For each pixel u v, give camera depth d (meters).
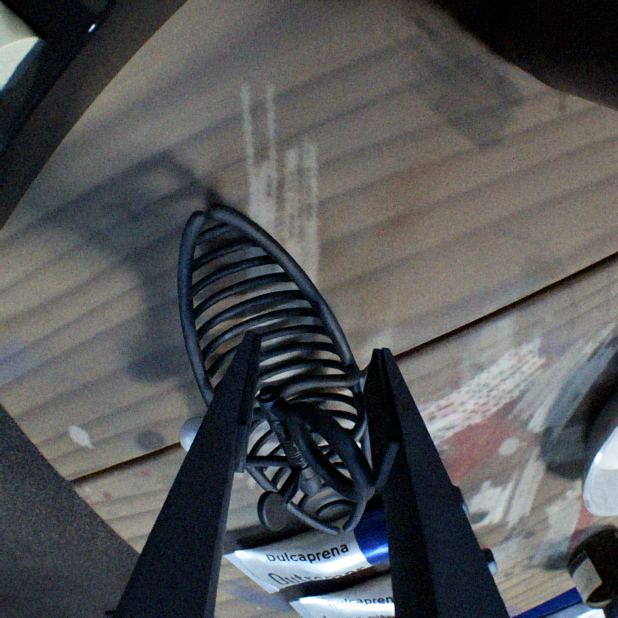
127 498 0.182
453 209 0.143
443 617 0.054
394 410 0.097
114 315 0.147
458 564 0.063
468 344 0.165
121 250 0.139
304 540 0.185
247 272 0.146
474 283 0.155
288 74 0.122
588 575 0.220
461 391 0.173
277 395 0.118
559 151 0.138
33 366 0.152
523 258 0.153
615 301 0.165
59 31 0.073
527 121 0.133
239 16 0.114
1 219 0.120
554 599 0.338
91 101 0.115
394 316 0.157
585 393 0.183
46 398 0.158
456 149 0.135
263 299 0.144
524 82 0.128
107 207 0.133
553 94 0.129
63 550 1.267
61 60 0.076
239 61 0.119
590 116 0.133
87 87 0.101
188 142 0.128
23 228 0.132
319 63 0.122
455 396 0.174
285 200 0.138
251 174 0.133
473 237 0.148
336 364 0.151
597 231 0.151
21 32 0.071
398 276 0.151
